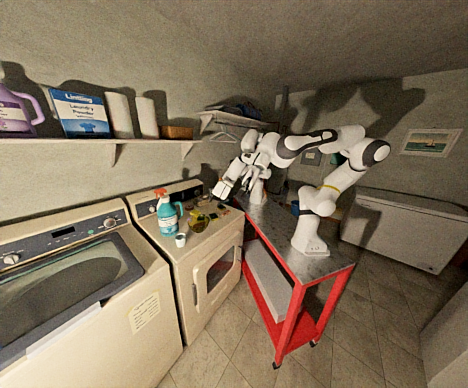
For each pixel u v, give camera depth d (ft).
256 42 4.297
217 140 6.021
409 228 5.690
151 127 3.345
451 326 2.958
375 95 6.701
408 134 6.366
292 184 10.243
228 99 5.956
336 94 7.544
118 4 2.857
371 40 3.995
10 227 2.235
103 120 2.739
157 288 2.305
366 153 1.949
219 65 5.176
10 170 2.347
